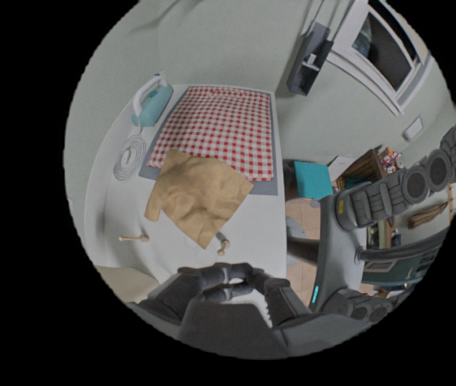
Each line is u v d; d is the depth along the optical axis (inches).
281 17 9.62
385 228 33.53
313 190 35.92
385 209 7.80
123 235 5.20
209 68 17.44
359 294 5.42
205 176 10.36
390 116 22.81
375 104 21.19
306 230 44.25
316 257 16.27
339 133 33.06
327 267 10.68
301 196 34.09
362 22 6.18
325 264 11.22
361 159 44.07
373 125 27.87
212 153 12.70
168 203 9.26
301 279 32.29
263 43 14.09
